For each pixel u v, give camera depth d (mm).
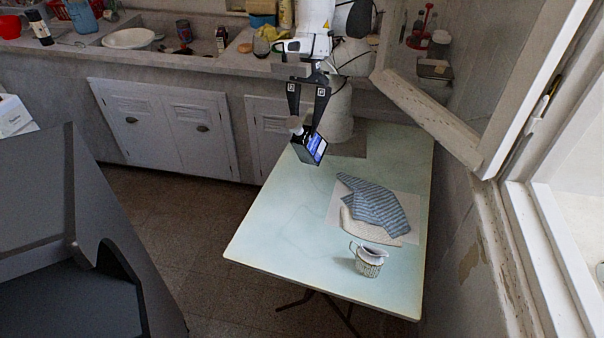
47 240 546
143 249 1120
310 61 800
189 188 2203
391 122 1542
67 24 1893
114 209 902
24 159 697
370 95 1495
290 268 947
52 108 1992
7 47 1689
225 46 1860
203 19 1977
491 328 766
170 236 1923
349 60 1118
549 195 722
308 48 769
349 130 1348
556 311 553
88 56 1622
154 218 2018
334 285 910
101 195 816
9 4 1860
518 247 676
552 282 591
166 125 1856
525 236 663
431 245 1348
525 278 627
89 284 910
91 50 1642
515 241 691
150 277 1069
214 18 1965
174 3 2011
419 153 1321
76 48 1657
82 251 558
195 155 1973
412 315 851
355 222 1054
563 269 601
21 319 841
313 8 743
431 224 1395
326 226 1056
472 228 963
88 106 1917
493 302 774
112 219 841
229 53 1617
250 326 1553
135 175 2293
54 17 1928
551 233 650
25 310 858
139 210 2064
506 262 686
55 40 1730
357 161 1285
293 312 1600
